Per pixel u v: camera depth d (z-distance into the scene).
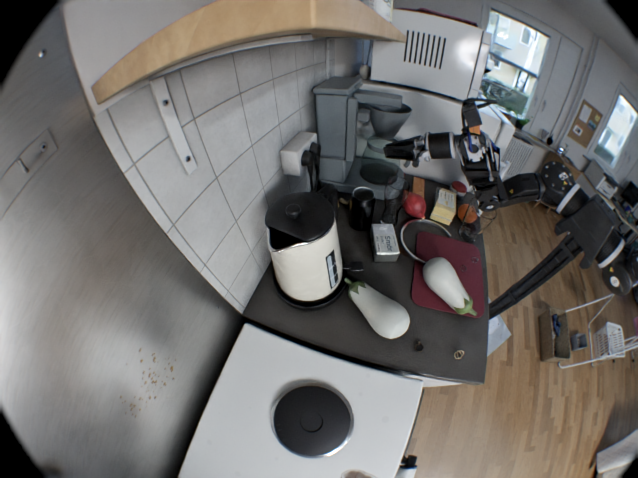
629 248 0.182
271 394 0.355
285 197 0.379
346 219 0.646
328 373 0.384
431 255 0.563
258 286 0.517
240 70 0.244
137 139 0.150
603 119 0.887
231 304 0.420
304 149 0.458
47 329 0.074
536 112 1.476
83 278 0.123
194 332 0.320
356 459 0.277
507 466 0.621
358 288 0.460
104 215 0.140
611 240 0.221
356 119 0.505
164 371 0.249
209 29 0.050
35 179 0.055
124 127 0.129
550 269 0.426
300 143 0.458
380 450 0.286
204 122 0.230
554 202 0.380
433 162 0.717
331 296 0.485
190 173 0.236
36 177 0.055
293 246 0.326
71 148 0.083
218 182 0.300
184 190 0.241
